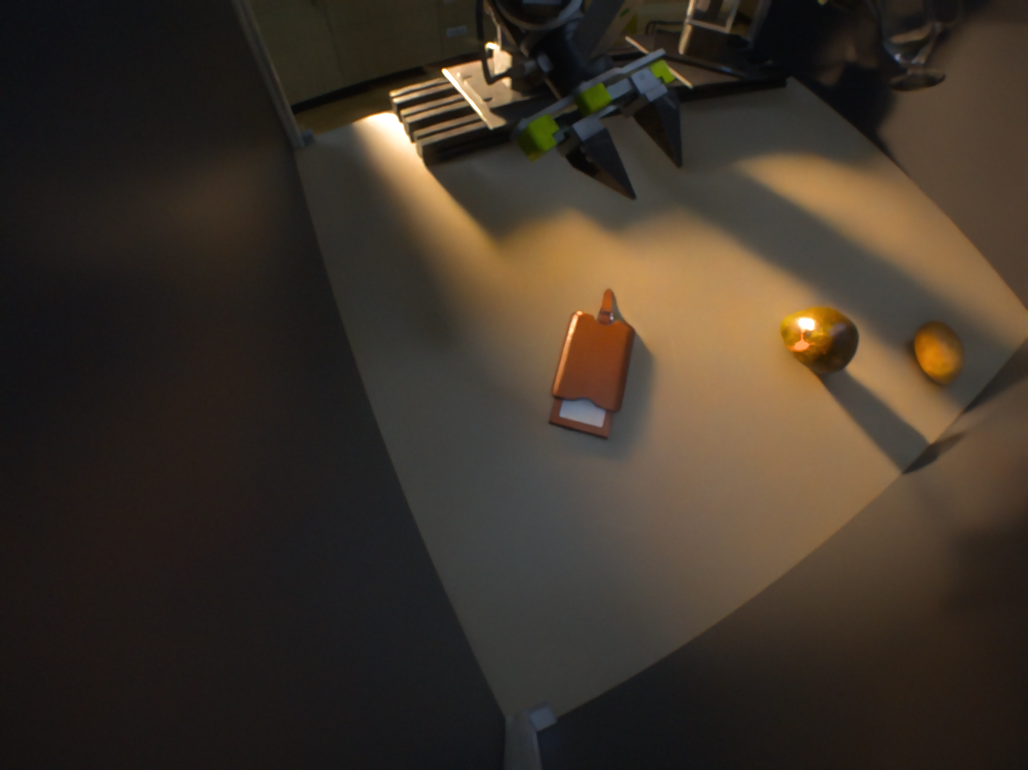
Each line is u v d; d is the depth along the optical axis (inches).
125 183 3.84
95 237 3.08
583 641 14.18
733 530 15.82
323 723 3.56
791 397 18.25
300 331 10.42
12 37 2.13
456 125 23.51
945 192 23.97
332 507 7.32
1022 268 20.67
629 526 15.93
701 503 16.29
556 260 21.15
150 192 4.43
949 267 22.37
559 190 23.31
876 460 16.96
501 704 13.22
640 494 16.45
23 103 2.27
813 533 15.68
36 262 2.26
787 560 15.26
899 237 23.17
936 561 8.12
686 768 6.78
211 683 2.48
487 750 8.66
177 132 5.83
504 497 16.36
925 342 17.93
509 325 19.54
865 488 16.43
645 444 17.30
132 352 3.25
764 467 16.89
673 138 13.06
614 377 18.23
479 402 17.97
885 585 8.92
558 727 12.06
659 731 8.83
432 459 16.93
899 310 20.61
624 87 12.47
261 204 10.86
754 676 8.96
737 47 30.93
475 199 22.91
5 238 1.98
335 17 66.33
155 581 2.47
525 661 13.87
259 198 10.84
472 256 21.19
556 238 21.77
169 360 3.87
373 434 15.27
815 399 18.22
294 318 10.29
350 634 5.39
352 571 6.76
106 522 2.25
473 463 16.90
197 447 3.83
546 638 14.22
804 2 26.44
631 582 15.06
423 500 16.25
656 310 20.03
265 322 7.76
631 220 22.46
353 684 4.65
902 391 18.46
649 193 23.43
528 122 11.78
